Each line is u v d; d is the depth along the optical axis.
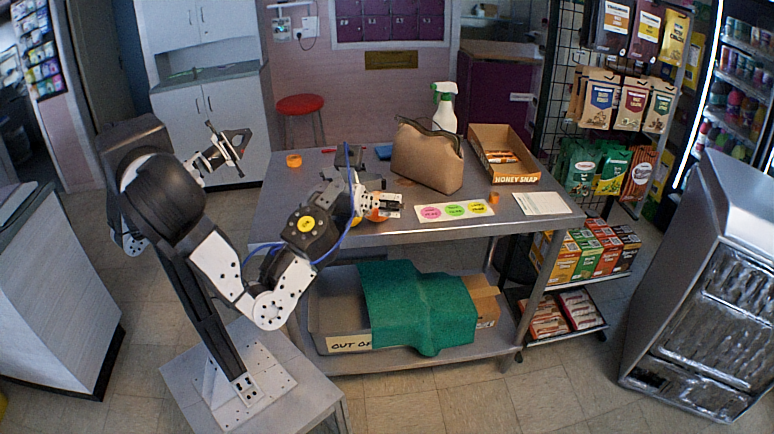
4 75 3.590
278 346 1.071
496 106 2.560
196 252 0.454
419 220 0.908
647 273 1.499
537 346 1.544
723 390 0.934
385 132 2.925
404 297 1.369
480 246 2.117
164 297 1.842
